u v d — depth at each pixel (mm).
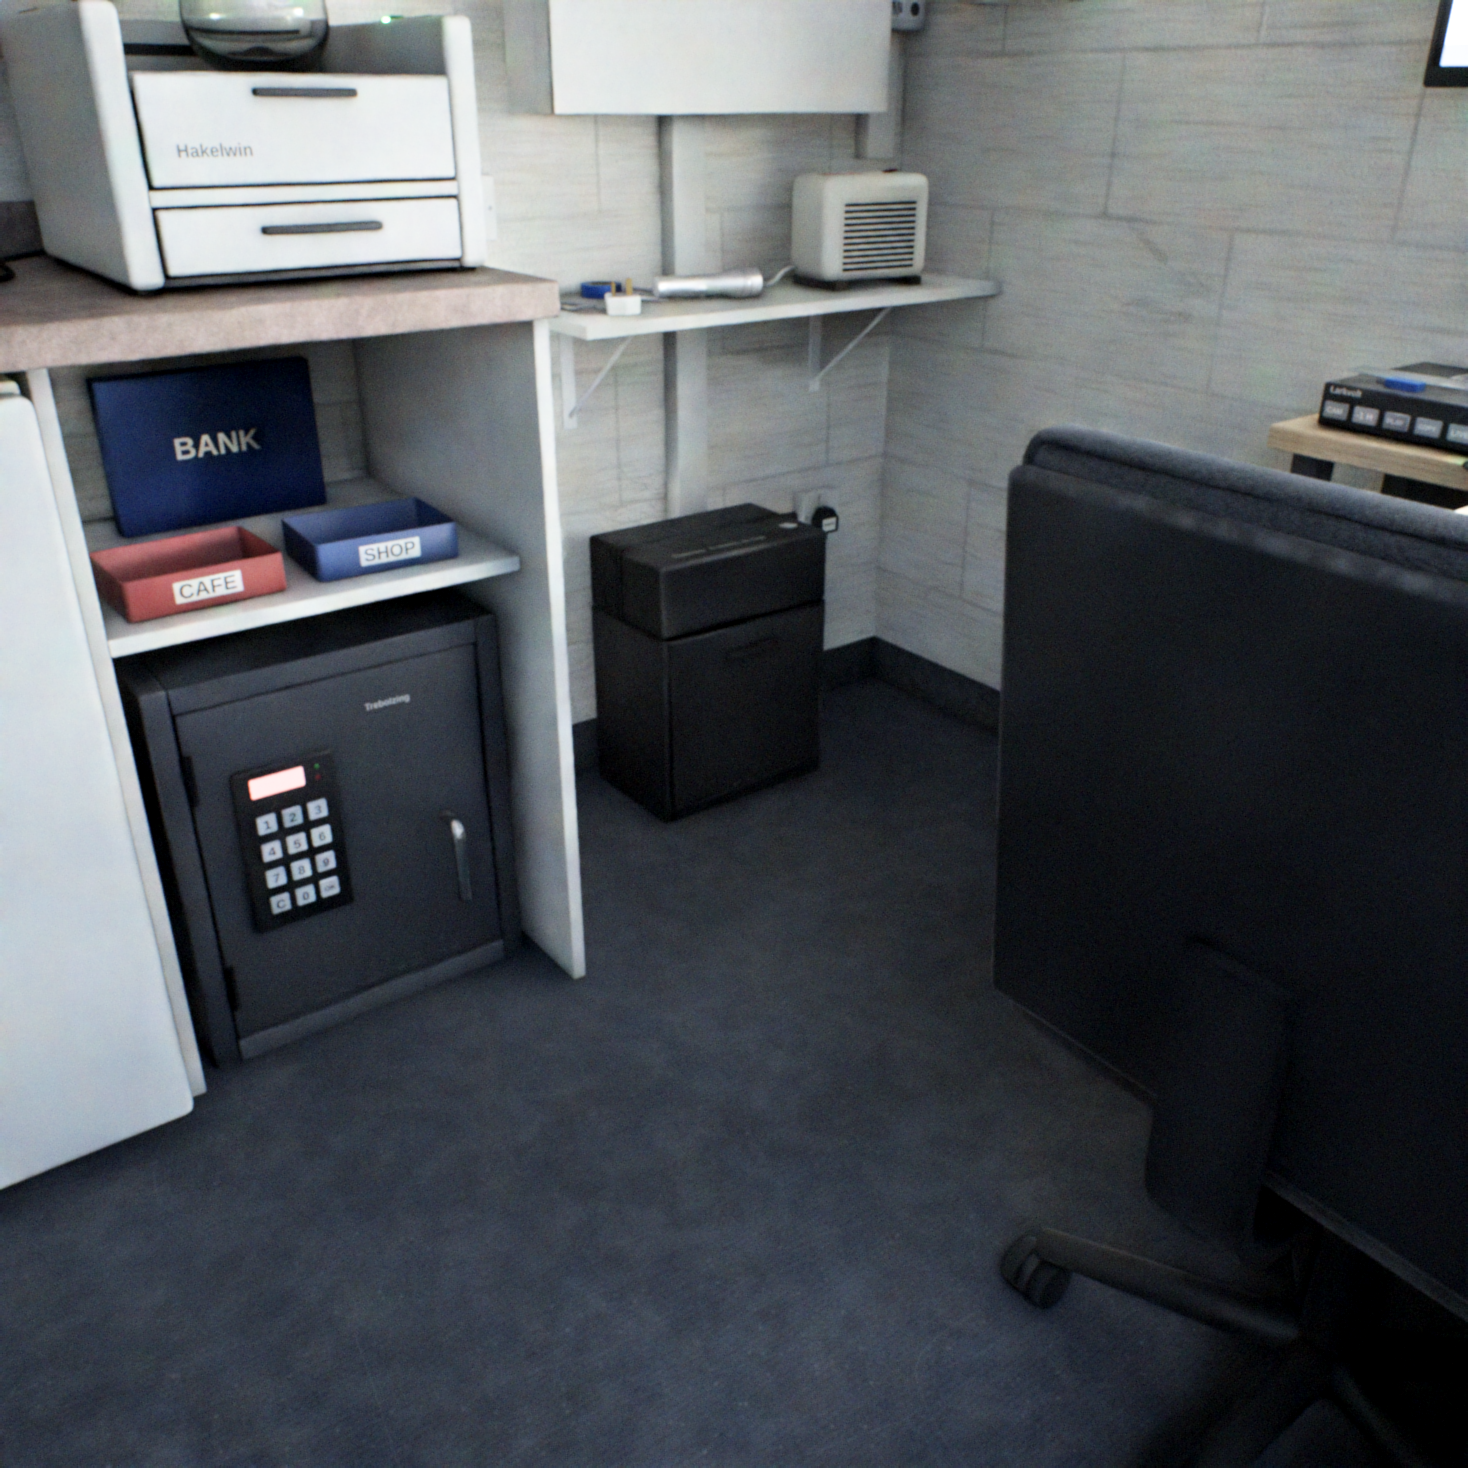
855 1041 1655
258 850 1520
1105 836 816
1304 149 1710
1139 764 773
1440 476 1395
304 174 1273
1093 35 1912
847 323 2335
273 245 1279
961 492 2363
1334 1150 753
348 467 1876
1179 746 744
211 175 1224
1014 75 2040
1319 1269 1092
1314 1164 769
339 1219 1390
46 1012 1328
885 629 2629
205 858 1494
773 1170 1456
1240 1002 755
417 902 1693
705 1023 1686
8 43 1360
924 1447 1158
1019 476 773
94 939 1332
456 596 1664
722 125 2045
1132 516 715
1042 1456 1151
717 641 2067
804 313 1932
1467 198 1570
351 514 1591
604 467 2135
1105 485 753
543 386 1429
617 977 1774
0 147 1497
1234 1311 1160
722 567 2025
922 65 2180
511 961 1805
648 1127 1516
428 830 1664
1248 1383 1217
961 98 2134
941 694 2541
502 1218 1392
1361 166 1658
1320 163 1698
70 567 1204
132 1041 1397
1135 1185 1438
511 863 1760
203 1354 1240
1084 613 767
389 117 1302
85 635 1229
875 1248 1358
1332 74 1657
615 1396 1202
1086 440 763
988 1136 1505
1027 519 778
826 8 1937
